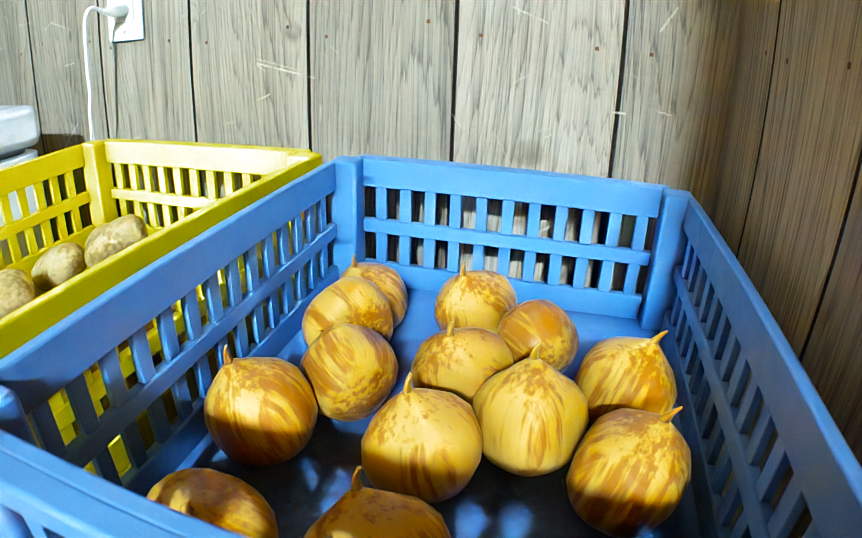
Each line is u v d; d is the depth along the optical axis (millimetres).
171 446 349
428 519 265
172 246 388
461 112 629
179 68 710
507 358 420
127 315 300
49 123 819
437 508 342
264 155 633
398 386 467
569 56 573
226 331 411
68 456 255
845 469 169
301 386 364
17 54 789
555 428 336
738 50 512
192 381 428
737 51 515
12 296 434
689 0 514
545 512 338
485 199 581
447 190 586
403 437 325
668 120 566
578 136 602
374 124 663
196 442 380
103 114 777
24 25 763
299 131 694
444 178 582
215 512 250
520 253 672
